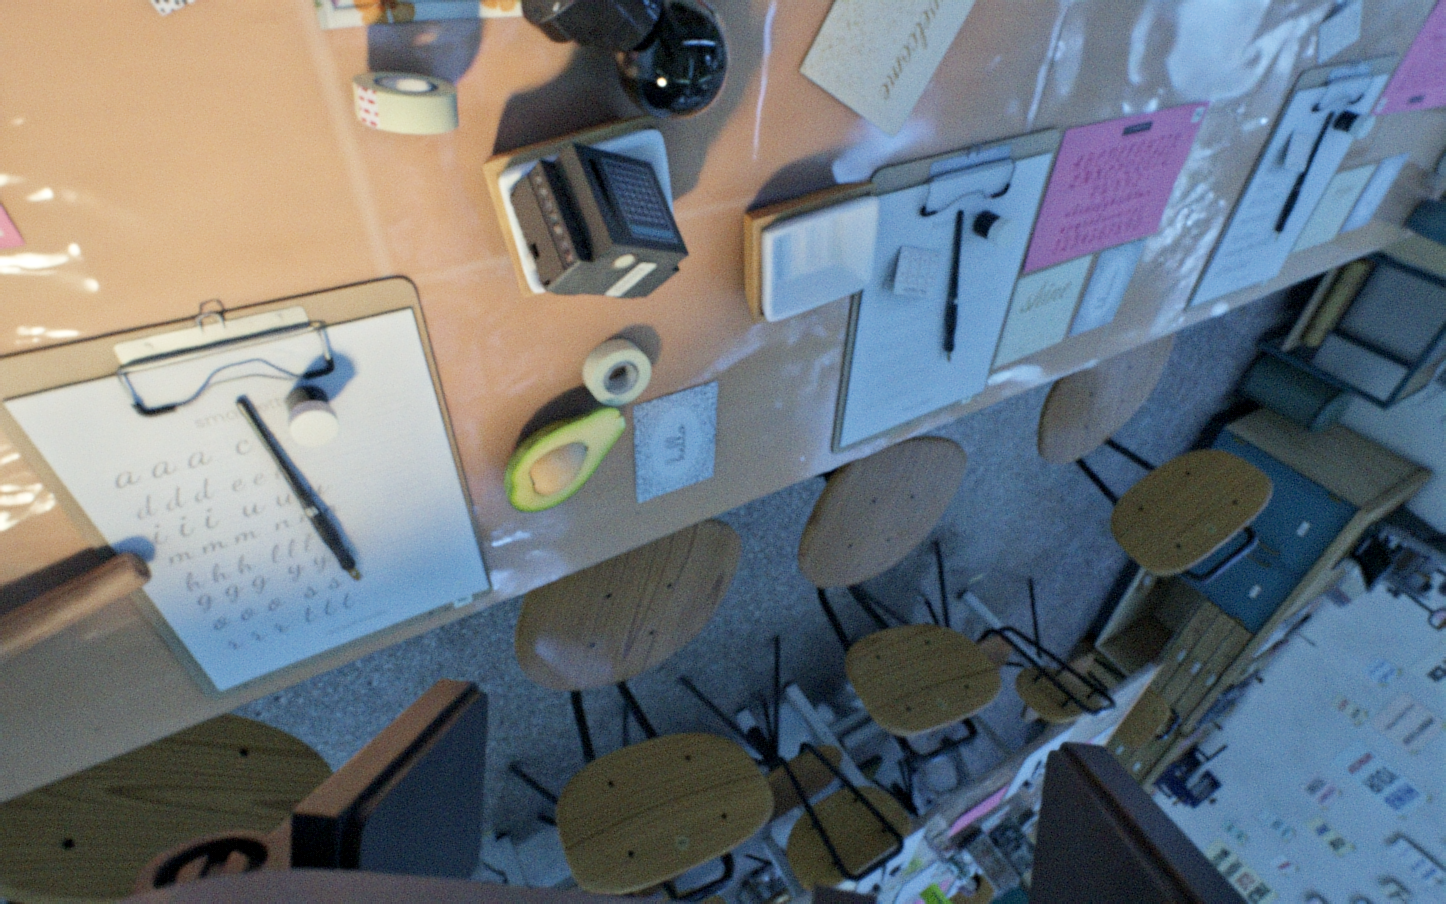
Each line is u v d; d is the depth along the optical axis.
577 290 0.475
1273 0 0.828
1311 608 3.888
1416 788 3.893
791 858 2.139
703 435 0.766
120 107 0.392
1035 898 0.114
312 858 0.080
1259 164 1.012
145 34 0.381
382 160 0.470
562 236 0.447
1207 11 0.783
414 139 0.472
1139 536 1.755
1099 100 0.778
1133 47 0.758
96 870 0.697
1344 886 4.420
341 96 0.439
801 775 2.447
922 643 1.592
